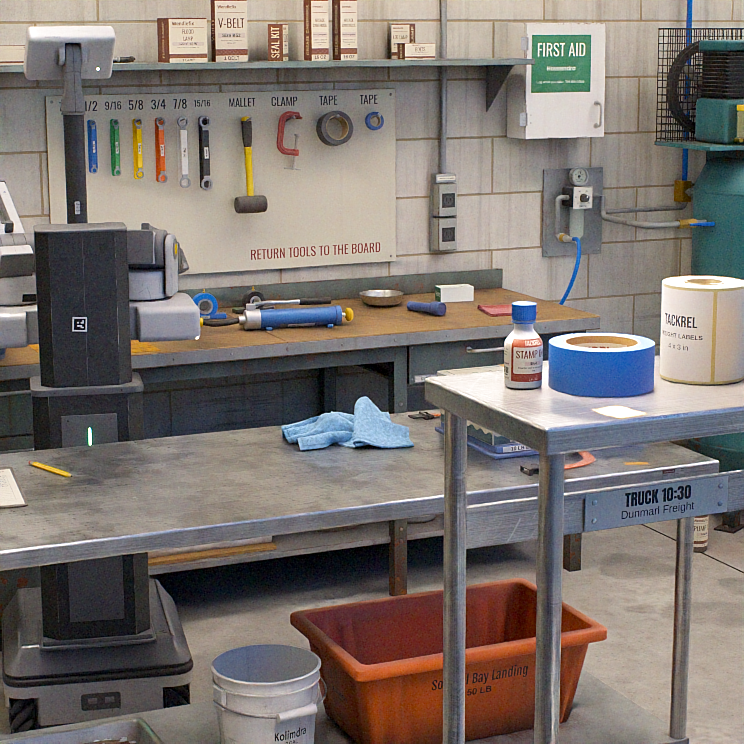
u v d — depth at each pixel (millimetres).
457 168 5965
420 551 5922
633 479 3554
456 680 1887
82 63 4217
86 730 3702
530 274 6164
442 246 5928
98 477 3524
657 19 6187
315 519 3267
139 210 5508
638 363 1743
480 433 3715
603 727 3842
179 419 5712
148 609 4336
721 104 5860
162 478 3514
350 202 5807
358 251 5852
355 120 5759
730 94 5859
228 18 5376
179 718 3904
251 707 3501
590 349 1743
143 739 3697
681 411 1674
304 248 5768
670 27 6216
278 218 5710
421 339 5241
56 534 3124
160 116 5479
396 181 5879
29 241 4343
